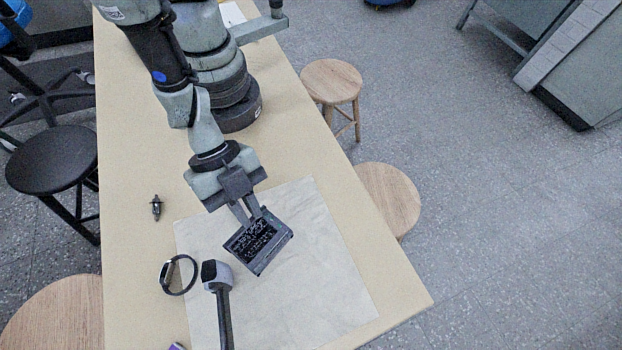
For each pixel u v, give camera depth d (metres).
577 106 1.583
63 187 0.816
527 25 1.733
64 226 1.188
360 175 0.878
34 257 1.115
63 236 1.165
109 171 0.508
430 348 1.009
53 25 1.733
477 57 1.985
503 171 1.453
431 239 1.234
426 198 1.345
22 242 1.144
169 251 0.435
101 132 0.555
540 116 1.689
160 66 0.235
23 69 1.694
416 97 1.728
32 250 1.129
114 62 0.670
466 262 1.185
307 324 0.389
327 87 1.095
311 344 0.377
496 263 1.189
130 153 0.531
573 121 1.634
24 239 1.151
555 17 1.584
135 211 0.468
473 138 1.567
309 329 0.386
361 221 0.478
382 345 1.008
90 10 1.765
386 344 1.010
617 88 1.398
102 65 0.662
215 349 0.369
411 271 0.436
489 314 1.080
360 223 0.476
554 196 1.385
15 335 0.611
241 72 0.494
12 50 1.083
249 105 0.551
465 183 1.402
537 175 1.449
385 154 1.477
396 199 0.839
